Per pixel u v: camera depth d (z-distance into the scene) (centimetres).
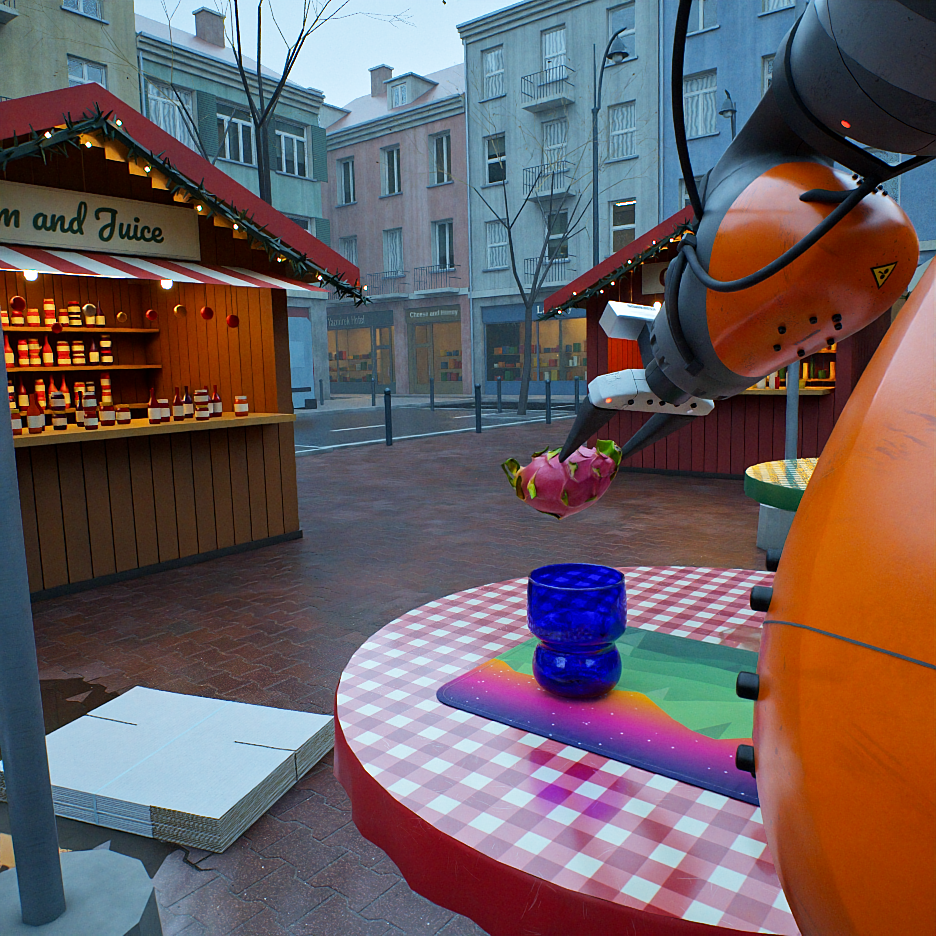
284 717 270.8
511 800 49.9
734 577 99.3
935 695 10.6
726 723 59.4
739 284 48.1
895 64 36.9
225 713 275.1
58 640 383.7
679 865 42.9
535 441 1297.7
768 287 50.7
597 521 639.6
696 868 42.6
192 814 211.9
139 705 282.6
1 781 236.5
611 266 845.9
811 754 12.2
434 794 50.8
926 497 11.8
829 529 13.4
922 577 11.3
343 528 636.7
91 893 151.0
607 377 68.2
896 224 48.0
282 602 439.5
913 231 49.3
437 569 502.3
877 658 11.5
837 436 15.0
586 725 59.7
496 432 1482.6
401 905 189.0
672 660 72.2
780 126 53.0
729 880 41.5
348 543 582.1
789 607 13.9
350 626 395.7
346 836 217.9
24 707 137.4
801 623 13.2
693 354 59.4
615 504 712.8
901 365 13.7
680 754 54.9
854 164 44.9
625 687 66.5
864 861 11.1
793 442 526.0
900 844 10.6
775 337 53.7
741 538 566.7
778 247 49.4
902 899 10.5
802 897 12.7
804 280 49.0
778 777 13.2
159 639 382.5
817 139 44.5
